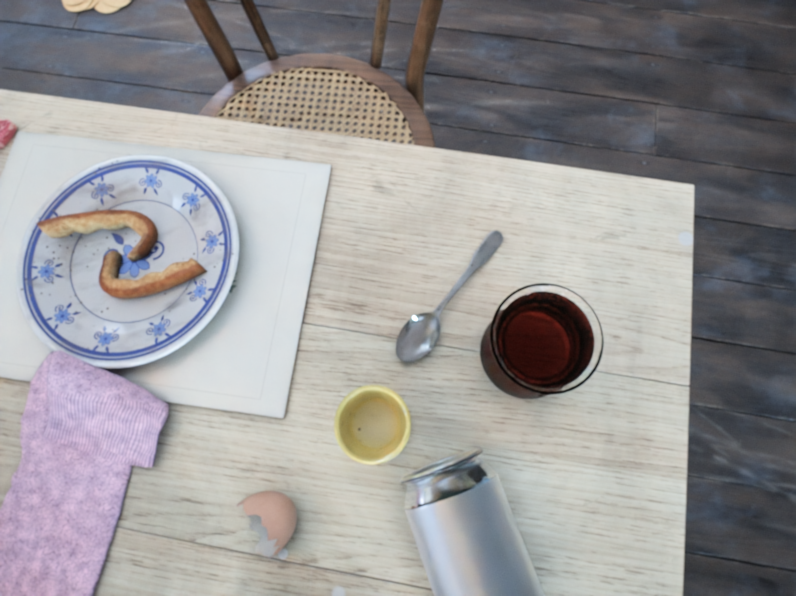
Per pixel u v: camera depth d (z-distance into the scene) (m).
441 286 0.421
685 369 0.399
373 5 1.429
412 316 0.414
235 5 1.440
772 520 1.061
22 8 1.456
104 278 0.404
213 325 0.411
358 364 0.405
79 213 0.415
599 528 0.370
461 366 0.403
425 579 0.364
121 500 0.379
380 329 0.412
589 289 0.417
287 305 0.414
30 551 0.364
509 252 0.427
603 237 0.429
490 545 0.310
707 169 1.275
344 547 0.370
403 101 0.815
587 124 1.316
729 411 1.121
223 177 0.446
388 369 0.404
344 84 0.826
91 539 0.368
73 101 0.475
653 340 0.405
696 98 1.330
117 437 0.377
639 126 1.311
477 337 0.409
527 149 1.300
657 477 0.378
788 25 1.385
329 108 0.813
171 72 1.385
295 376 0.404
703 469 1.090
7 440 0.395
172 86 1.373
